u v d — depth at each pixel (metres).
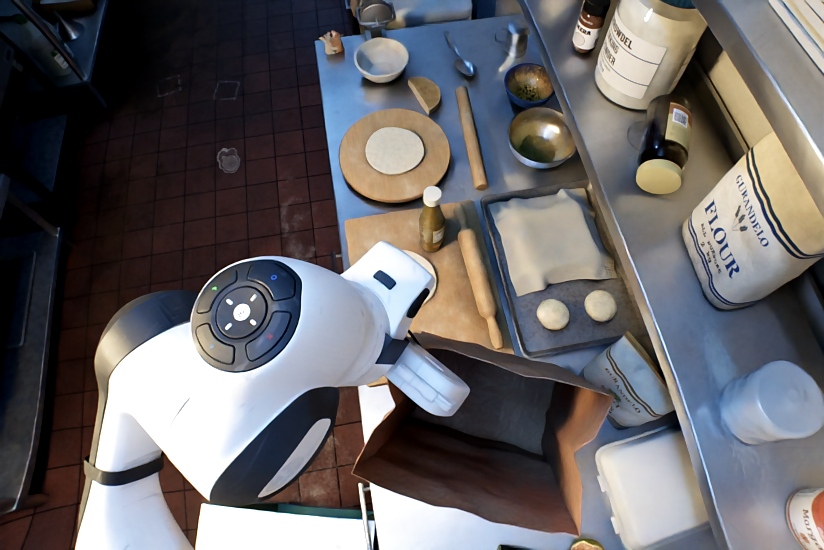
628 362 0.966
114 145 2.606
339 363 0.338
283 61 2.846
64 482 1.885
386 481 0.559
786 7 0.462
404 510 1.059
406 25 1.920
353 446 1.959
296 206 2.431
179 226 2.388
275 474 0.318
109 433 0.378
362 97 1.552
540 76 1.545
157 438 0.333
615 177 0.847
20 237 2.201
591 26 0.907
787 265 0.590
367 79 1.584
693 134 0.887
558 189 1.388
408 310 0.423
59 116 2.463
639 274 0.770
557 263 1.255
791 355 0.710
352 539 1.137
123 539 0.386
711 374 0.702
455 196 1.396
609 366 1.004
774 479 0.636
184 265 2.299
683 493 0.990
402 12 1.890
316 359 0.310
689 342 0.723
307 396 0.325
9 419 1.848
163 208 2.432
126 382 0.340
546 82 1.539
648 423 1.131
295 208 2.427
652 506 0.981
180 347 0.344
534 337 1.219
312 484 1.900
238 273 0.303
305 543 1.133
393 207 1.382
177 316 0.360
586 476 1.084
